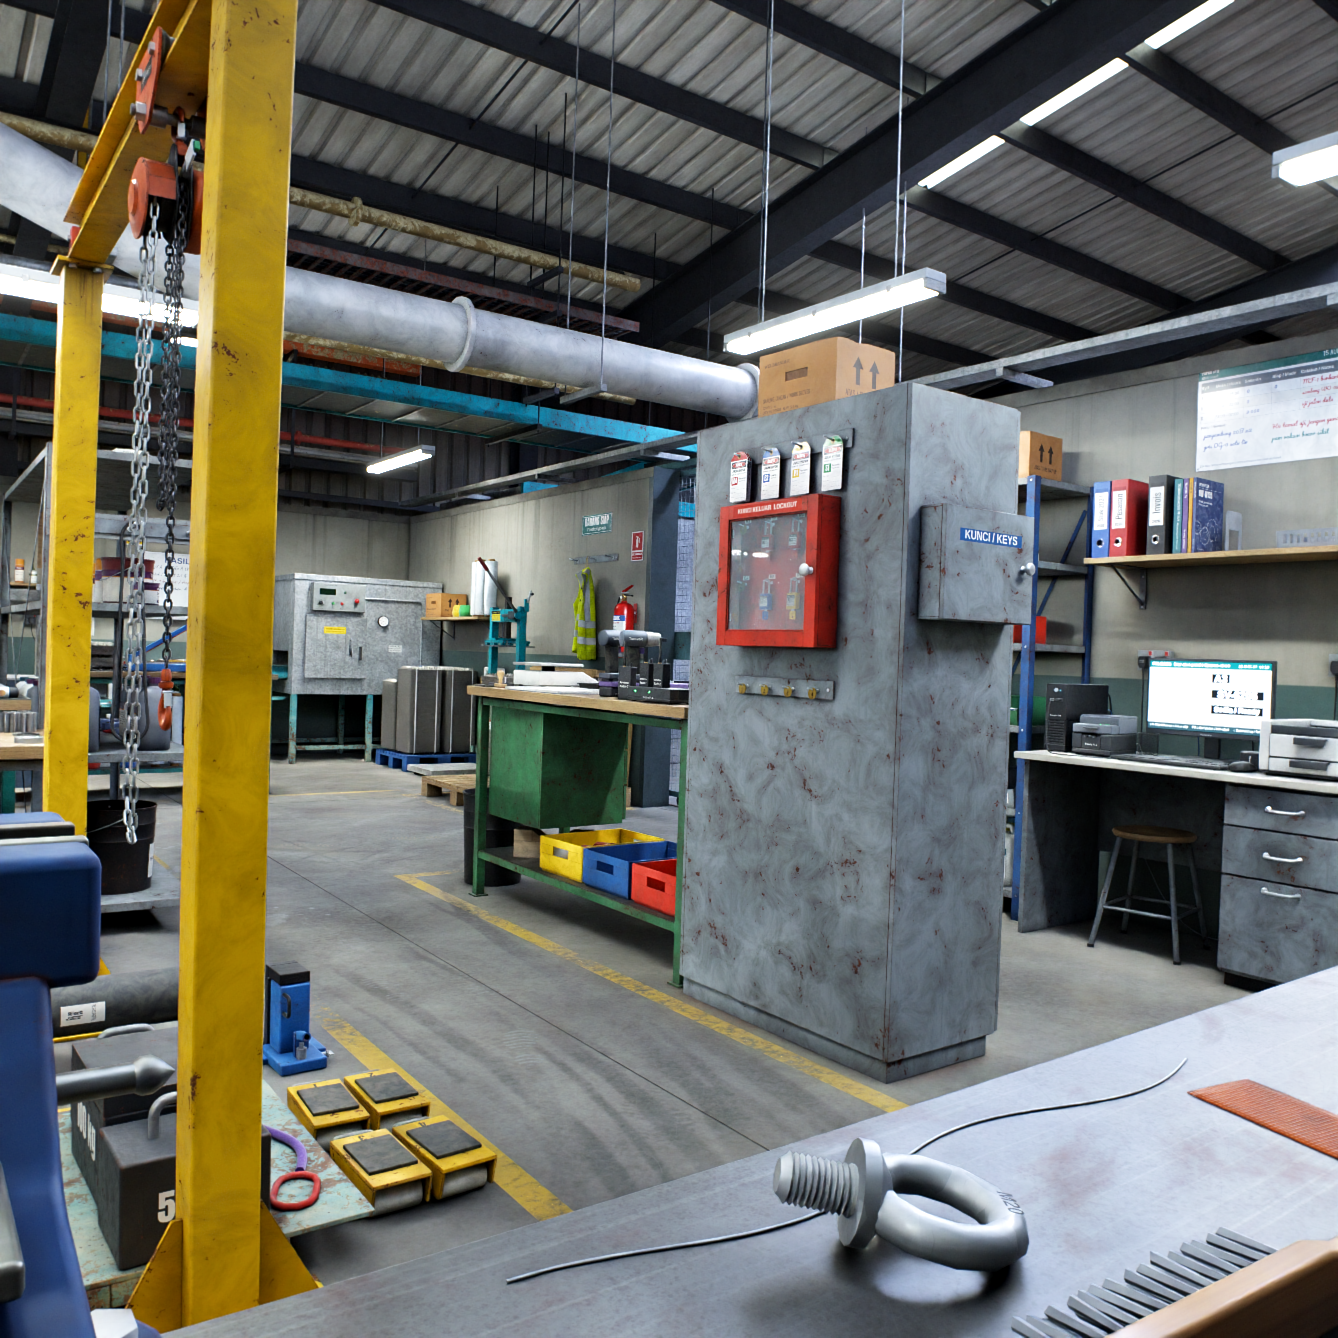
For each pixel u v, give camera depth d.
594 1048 3.010
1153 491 4.378
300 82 6.946
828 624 2.966
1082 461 4.973
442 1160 2.139
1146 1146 0.522
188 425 9.863
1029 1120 0.550
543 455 12.459
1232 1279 0.357
